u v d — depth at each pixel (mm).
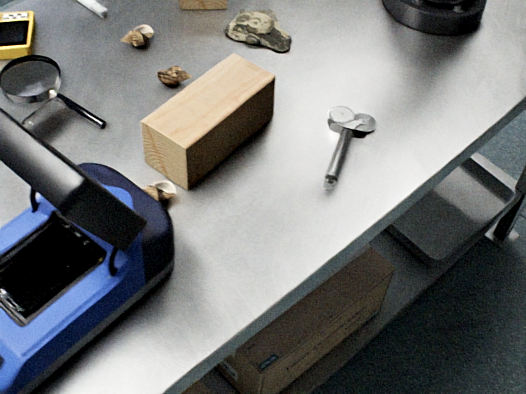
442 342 2002
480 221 1992
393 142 1204
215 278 1021
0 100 1216
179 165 1083
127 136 1178
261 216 1093
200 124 1077
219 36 1349
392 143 1202
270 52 1328
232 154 1166
